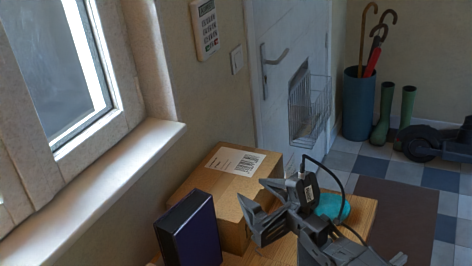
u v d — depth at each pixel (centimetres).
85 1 95.9
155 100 117.0
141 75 114.6
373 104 284.1
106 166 102.3
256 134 167.7
